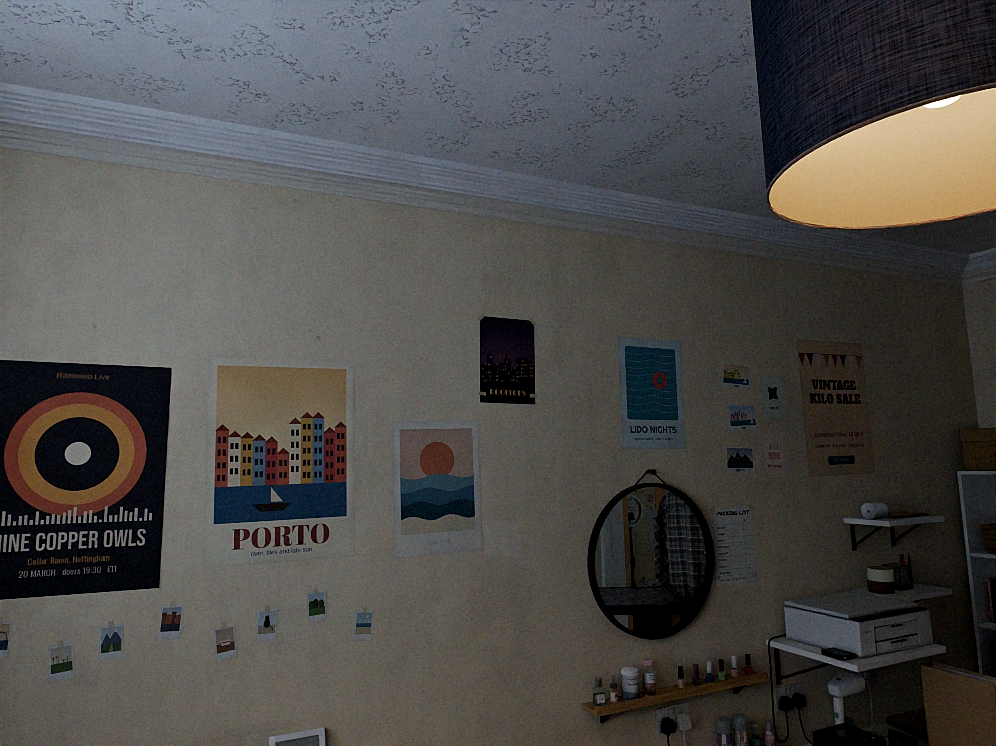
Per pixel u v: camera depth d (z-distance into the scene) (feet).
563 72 5.595
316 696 6.297
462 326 7.441
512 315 7.724
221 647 6.013
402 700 6.624
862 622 7.780
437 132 6.568
